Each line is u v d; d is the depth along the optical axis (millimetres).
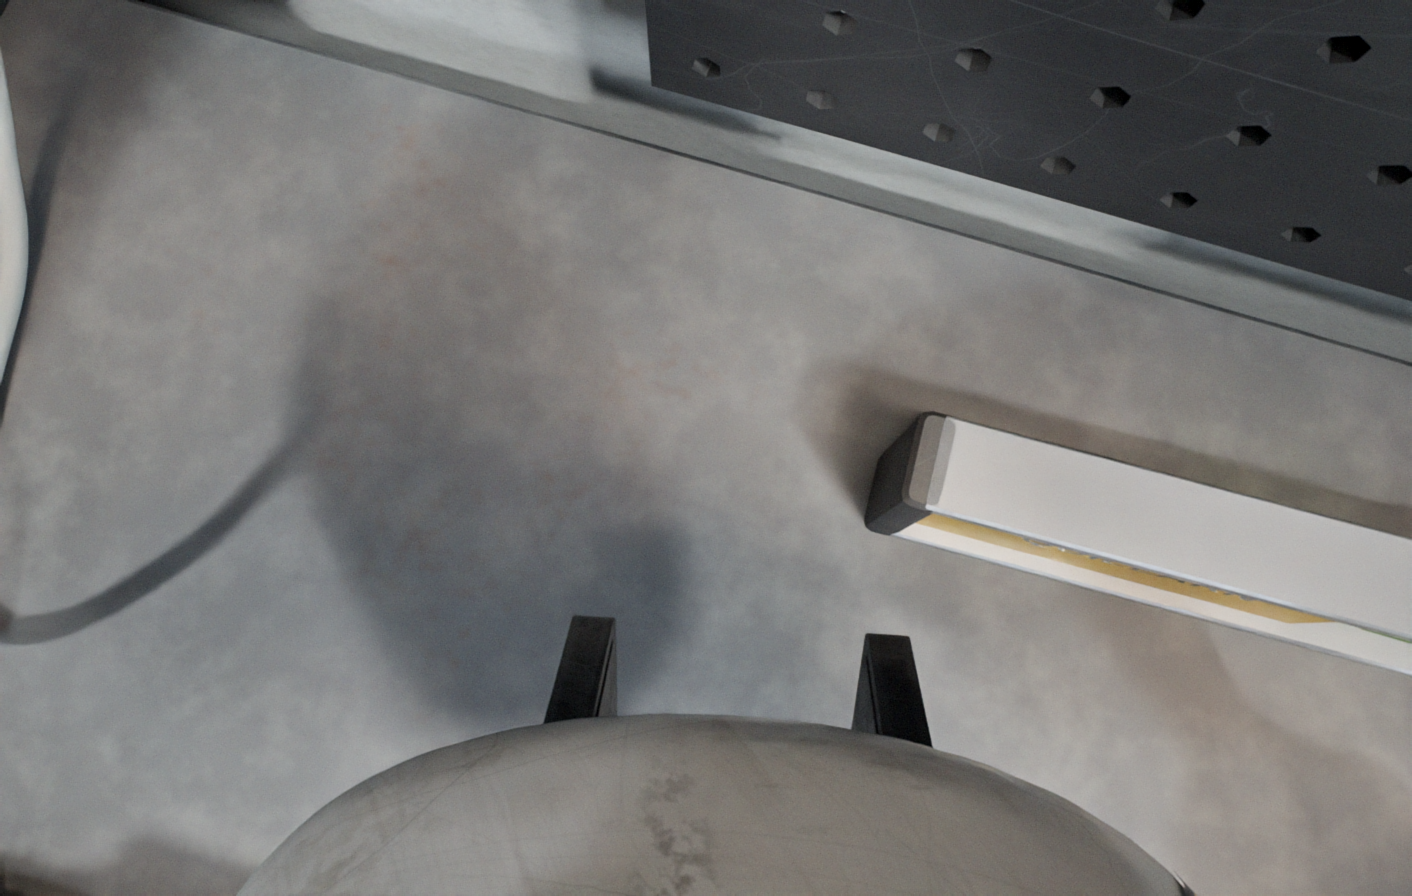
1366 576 170
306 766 204
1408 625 168
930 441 175
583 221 229
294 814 202
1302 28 143
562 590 212
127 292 226
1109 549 171
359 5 264
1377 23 138
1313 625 205
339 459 218
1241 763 204
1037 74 171
